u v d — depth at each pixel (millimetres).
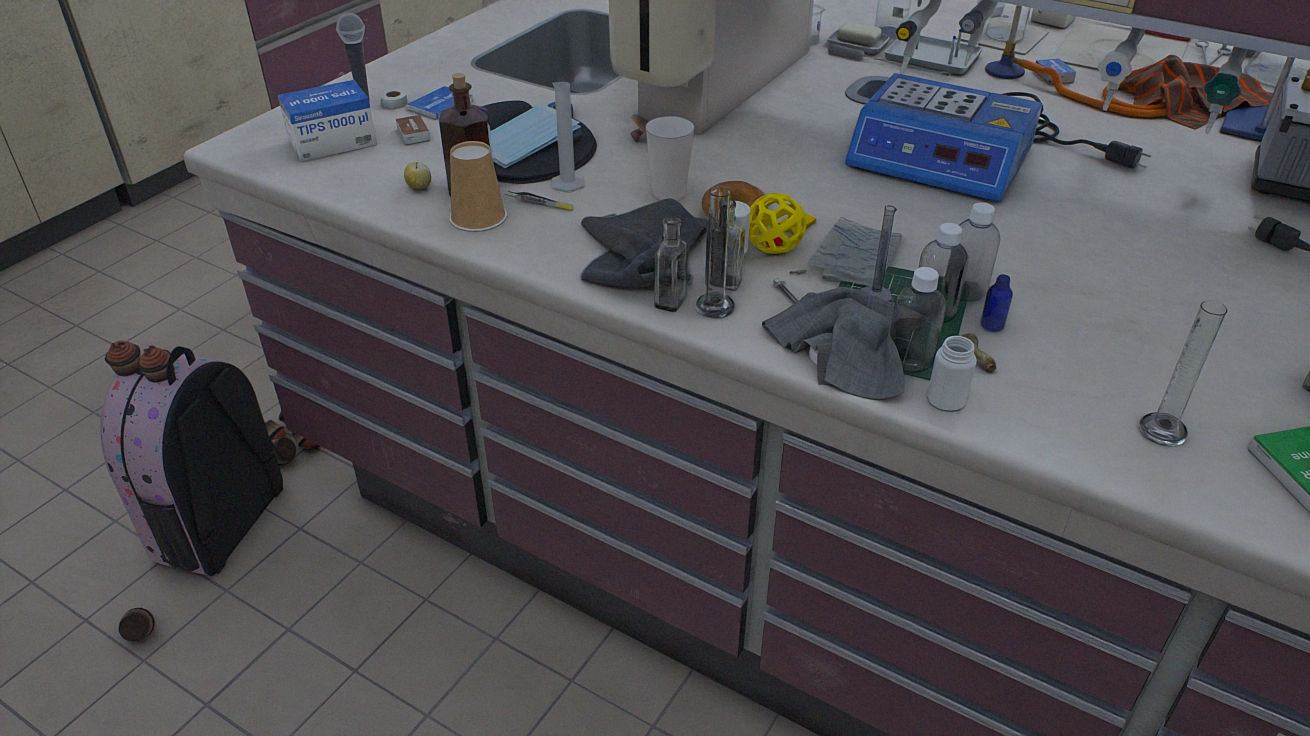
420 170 1668
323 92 1783
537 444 1743
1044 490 1194
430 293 1666
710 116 1851
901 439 1269
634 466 1631
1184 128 1861
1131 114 1893
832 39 2175
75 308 2989
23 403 2663
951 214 1628
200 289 3062
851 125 1873
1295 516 1126
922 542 1381
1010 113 1705
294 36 3691
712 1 1673
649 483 1634
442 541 2292
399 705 1971
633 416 1565
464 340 1733
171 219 3377
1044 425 1243
